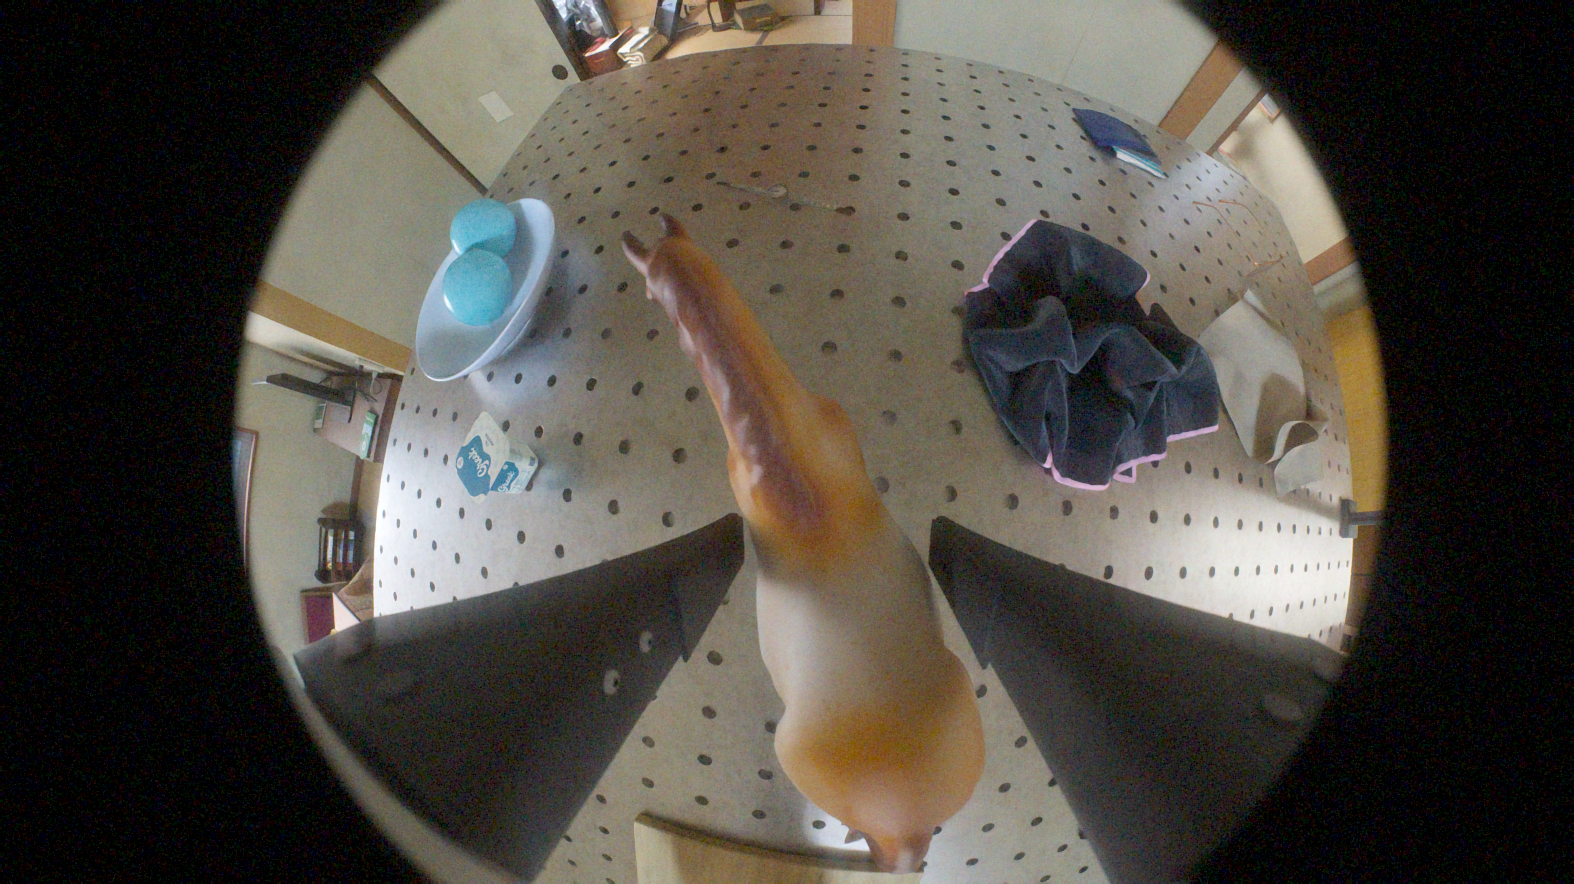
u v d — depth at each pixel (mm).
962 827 199
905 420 262
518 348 301
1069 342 212
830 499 80
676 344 285
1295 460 213
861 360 272
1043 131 313
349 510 1254
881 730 58
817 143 319
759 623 88
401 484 290
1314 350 237
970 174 301
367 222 593
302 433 908
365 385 946
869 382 269
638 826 203
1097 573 231
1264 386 224
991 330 253
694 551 69
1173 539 228
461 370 275
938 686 63
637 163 335
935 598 84
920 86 335
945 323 273
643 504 264
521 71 576
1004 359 245
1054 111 322
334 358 766
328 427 949
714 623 246
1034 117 319
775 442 74
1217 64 257
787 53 368
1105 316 263
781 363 83
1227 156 822
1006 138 311
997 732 215
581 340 294
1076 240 246
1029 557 60
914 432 260
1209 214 283
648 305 294
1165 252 275
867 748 57
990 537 244
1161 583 223
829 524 78
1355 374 459
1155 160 290
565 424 281
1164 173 300
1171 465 239
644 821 207
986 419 258
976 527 246
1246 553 214
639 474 269
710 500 262
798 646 73
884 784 55
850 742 58
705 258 78
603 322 296
